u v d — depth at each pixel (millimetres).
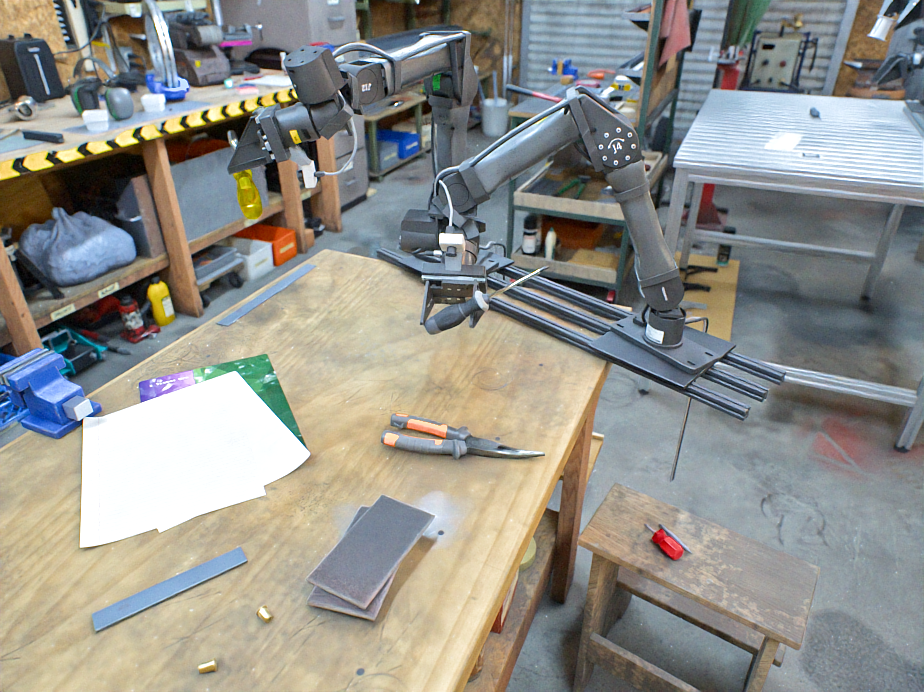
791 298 3144
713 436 2242
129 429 983
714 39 5346
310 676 653
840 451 2180
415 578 754
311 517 834
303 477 897
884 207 4272
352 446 954
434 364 1146
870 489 2028
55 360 983
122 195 2650
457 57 1190
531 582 1451
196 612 715
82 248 2507
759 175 1930
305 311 1312
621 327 1198
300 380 1100
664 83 2952
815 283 3289
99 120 2324
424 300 1001
